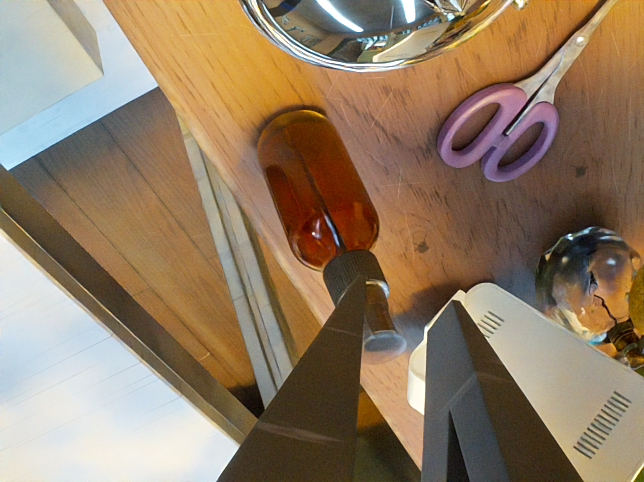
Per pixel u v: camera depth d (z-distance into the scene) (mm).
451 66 410
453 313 152
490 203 491
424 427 154
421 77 410
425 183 463
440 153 441
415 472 2328
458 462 144
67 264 440
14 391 460
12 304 412
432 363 156
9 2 954
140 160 1508
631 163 502
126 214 1588
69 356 452
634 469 464
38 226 426
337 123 415
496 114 437
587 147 480
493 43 407
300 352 2057
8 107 1055
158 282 1744
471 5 254
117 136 1456
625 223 545
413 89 414
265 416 118
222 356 1981
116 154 1483
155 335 520
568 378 499
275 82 387
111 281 491
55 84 1053
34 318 424
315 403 124
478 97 423
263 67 380
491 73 420
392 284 518
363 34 252
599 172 500
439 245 505
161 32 352
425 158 450
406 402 624
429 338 159
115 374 474
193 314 1846
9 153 1229
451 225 495
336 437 120
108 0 334
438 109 428
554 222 521
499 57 414
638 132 484
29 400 469
